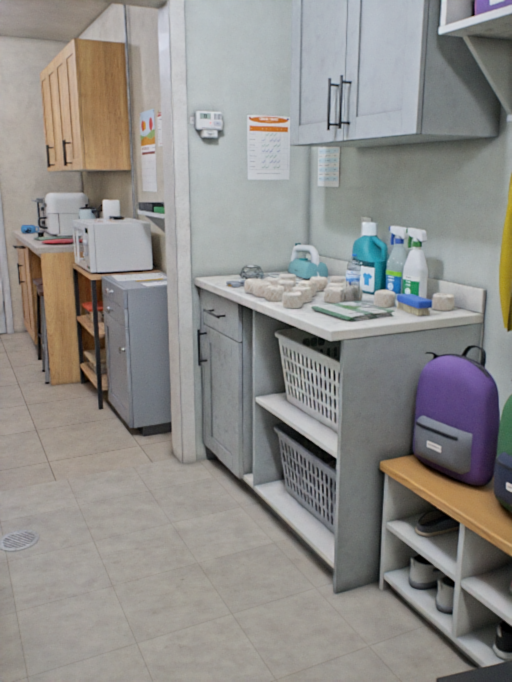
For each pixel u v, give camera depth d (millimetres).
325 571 2261
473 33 1789
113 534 2495
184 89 2722
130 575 2238
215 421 2966
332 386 2162
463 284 2231
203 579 2216
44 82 5091
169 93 2728
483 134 1999
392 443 2102
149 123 3780
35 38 5313
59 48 5414
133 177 4147
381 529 2163
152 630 1967
